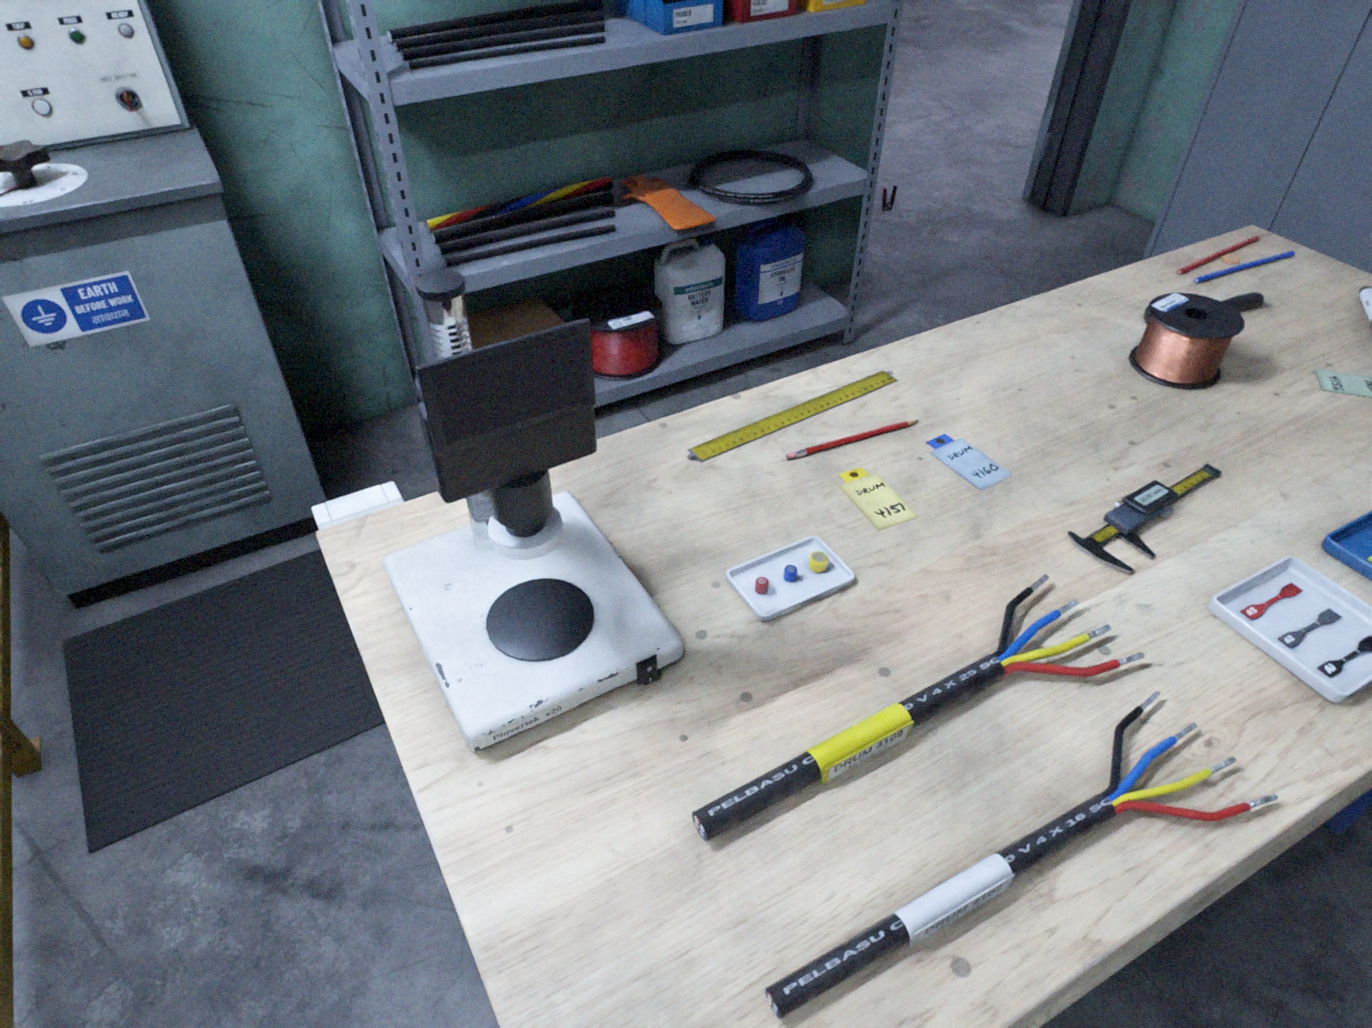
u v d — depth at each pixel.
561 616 0.797
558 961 0.617
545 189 2.392
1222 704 0.772
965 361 1.170
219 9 1.823
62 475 1.798
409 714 0.766
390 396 2.532
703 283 2.530
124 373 1.741
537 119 2.271
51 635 1.953
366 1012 1.392
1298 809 0.699
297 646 1.919
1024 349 1.191
